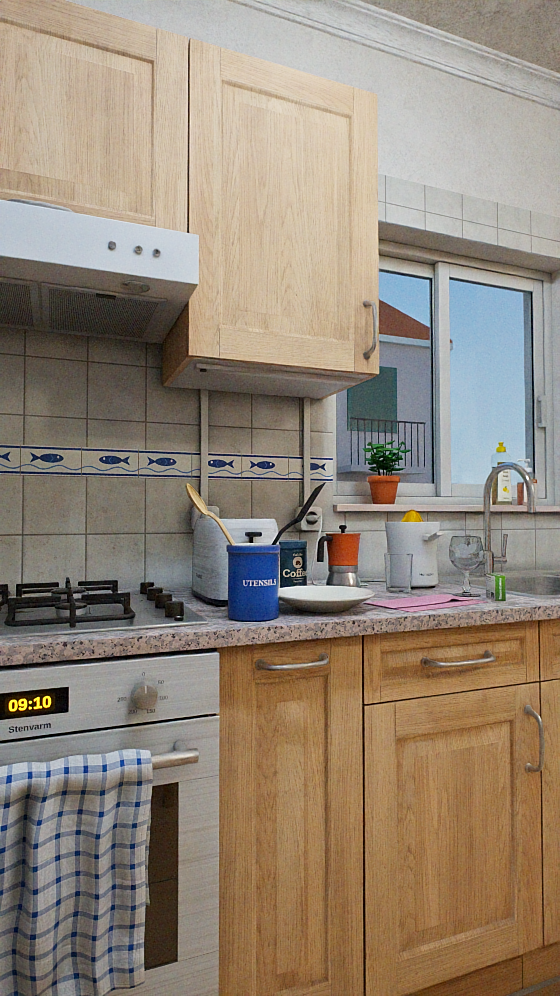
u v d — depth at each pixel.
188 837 0.975
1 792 0.811
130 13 1.601
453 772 1.223
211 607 1.258
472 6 1.818
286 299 1.378
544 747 1.254
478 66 2.011
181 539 1.602
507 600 1.358
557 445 2.234
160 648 0.971
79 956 0.856
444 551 1.917
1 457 1.444
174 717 0.972
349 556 1.454
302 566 1.470
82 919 0.856
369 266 1.462
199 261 1.303
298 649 1.102
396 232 1.947
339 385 1.584
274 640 1.045
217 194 1.322
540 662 1.316
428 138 1.952
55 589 1.322
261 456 1.694
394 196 1.886
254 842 1.062
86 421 1.520
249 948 1.051
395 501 1.981
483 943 1.237
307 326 1.401
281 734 1.086
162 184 1.277
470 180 2.012
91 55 1.235
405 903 1.178
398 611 1.203
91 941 0.849
